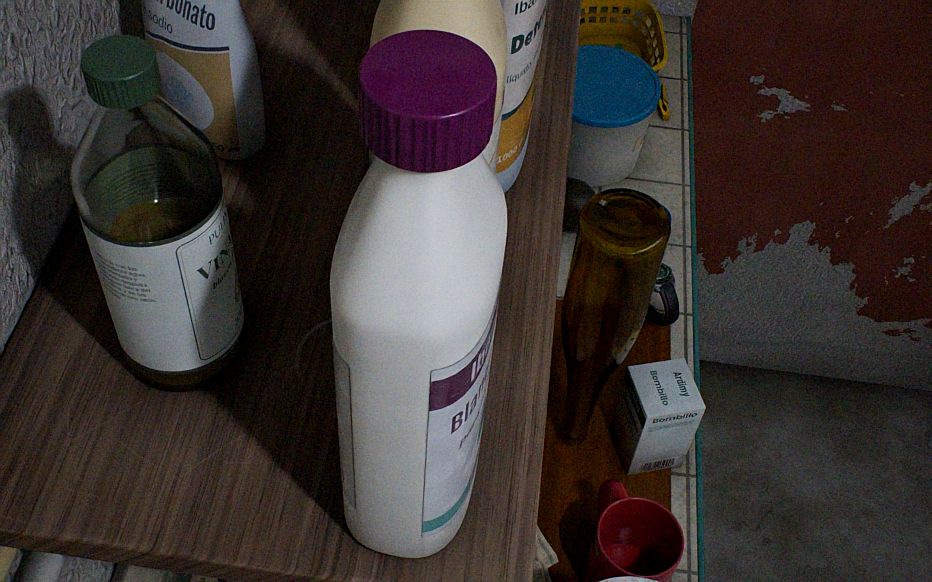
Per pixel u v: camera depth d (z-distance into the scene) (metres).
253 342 0.591
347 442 0.448
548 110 0.726
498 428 0.561
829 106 1.763
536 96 0.735
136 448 0.545
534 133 0.710
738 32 1.679
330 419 0.561
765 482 2.134
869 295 2.094
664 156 1.457
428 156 0.340
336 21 0.780
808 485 2.134
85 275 0.617
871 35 1.650
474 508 0.530
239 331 0.565
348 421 0.433
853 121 1.779
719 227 2.010
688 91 1.548
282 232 0.644
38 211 0.609
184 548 0.511
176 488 0.531
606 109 1.330
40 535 0.514
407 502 0.466
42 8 0.582
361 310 0.375
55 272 0.617
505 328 0.604
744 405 2.252
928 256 1.992
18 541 0.522
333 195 0.666
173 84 0.658
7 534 0.517
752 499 2.108
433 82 0.339
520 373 0.584
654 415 1.048
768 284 2.111
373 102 0.333
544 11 0.601
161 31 0.634
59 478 0.532
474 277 0.377
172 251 0.482
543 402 0.573
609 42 1.609
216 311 0.531
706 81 1.759
